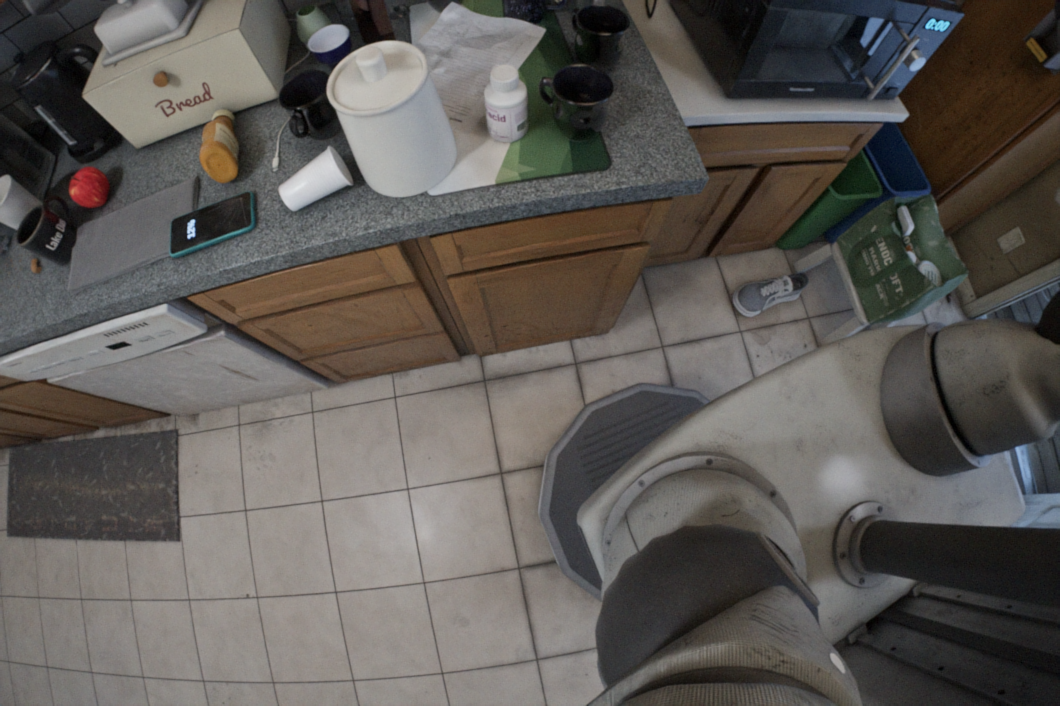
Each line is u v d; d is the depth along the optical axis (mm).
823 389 428
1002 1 763
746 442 416
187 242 619
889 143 1336
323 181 606
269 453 1462
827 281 1598
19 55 498
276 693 1239
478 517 1403
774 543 234
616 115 683
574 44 677
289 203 612
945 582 261
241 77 637
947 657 260
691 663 118
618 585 219
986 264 1406
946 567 257
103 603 1300
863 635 351
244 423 1492
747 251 1484
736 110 781
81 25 622
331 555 1372
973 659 239
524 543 1380
